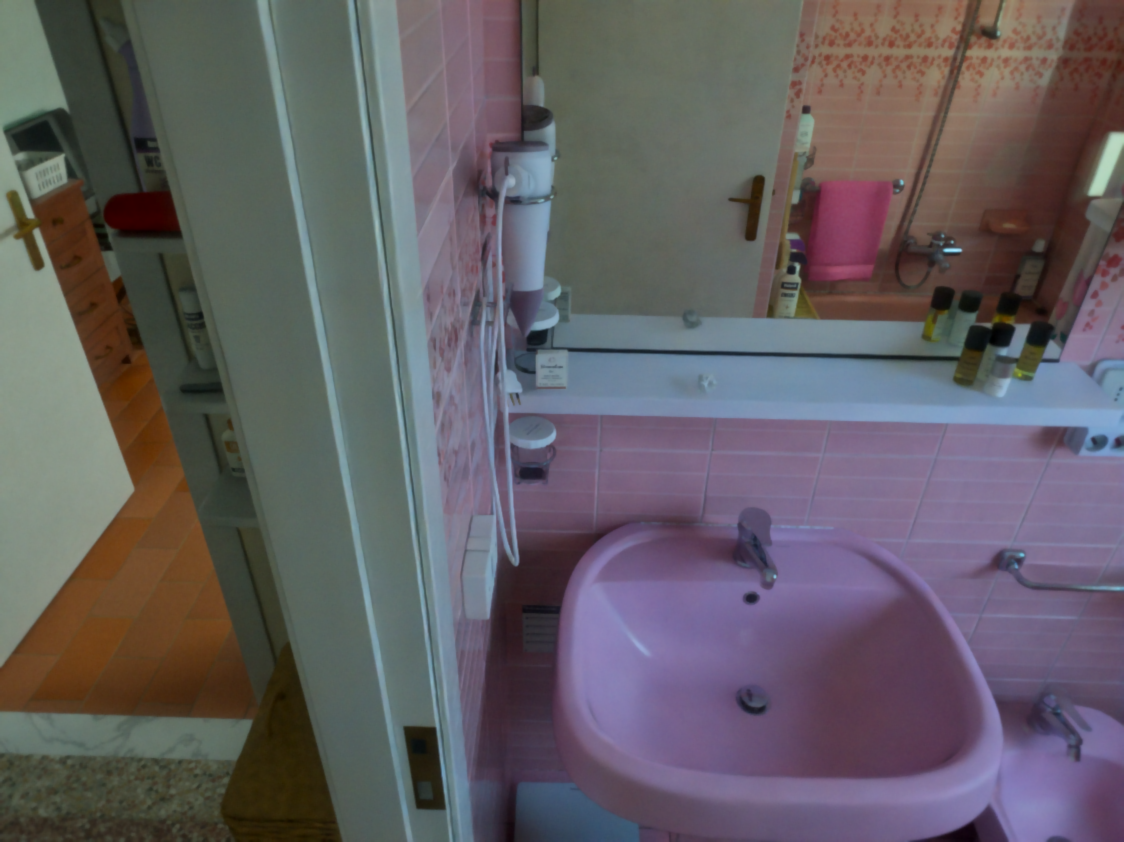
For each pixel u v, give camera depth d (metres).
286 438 0.610
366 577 0.707
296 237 0.520
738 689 1.417
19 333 2.272
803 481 1.467
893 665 1.375
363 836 0.926
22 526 2.304
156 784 1.955
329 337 0.575
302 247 0.524
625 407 1.211
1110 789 1.623
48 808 1.901
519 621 1.698
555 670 1.262
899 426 1.395
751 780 1.087
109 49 1.089
